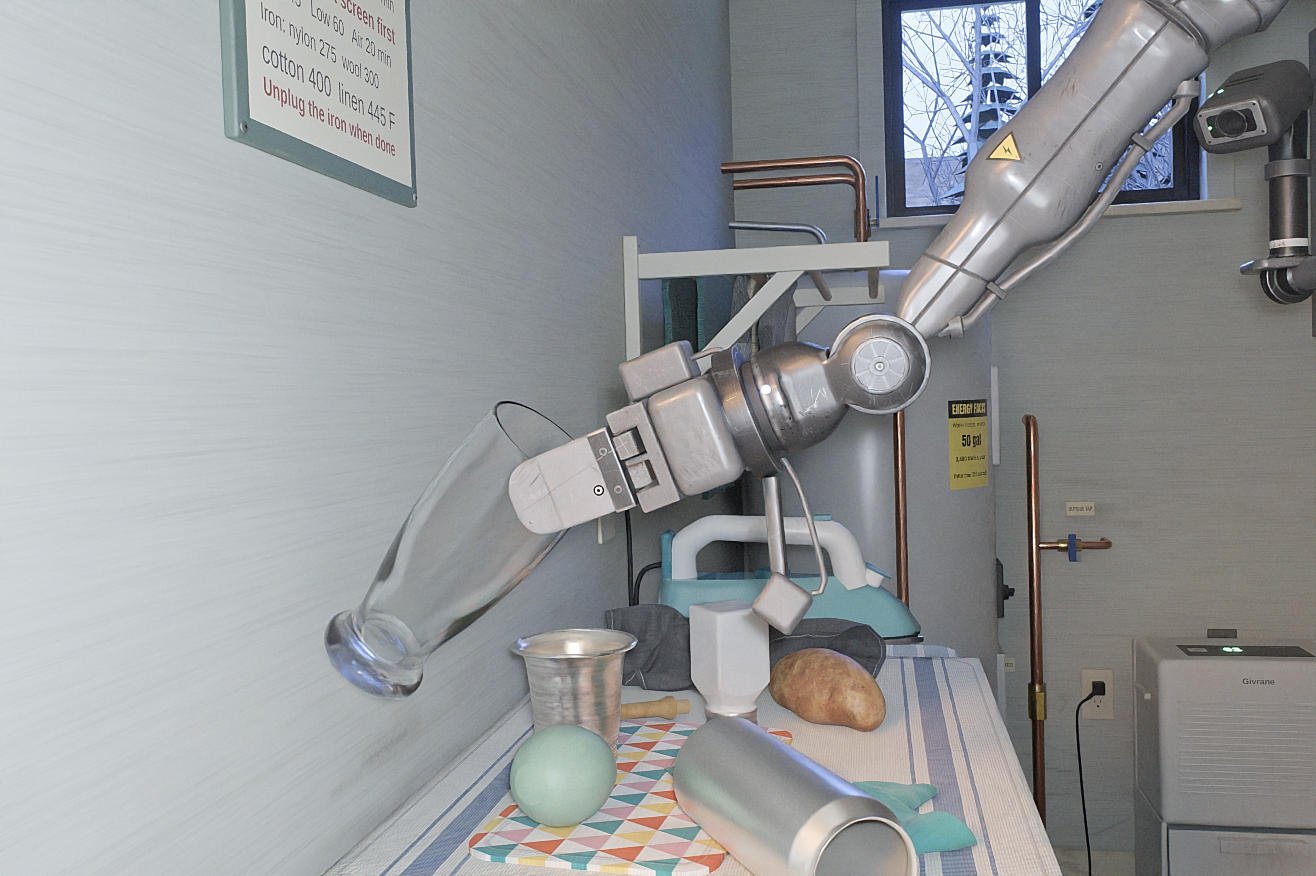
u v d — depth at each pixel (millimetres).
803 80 2729
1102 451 2635
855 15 2702
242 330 598
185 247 550
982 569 2271
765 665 873
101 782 482
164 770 524
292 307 650
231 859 576
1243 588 2590
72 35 475
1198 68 535
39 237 453
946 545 2210
